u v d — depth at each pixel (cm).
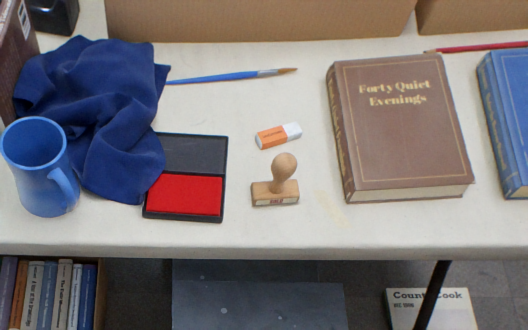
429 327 138.6
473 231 67.3
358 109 71.5
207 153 72.7
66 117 70.4
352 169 67.8
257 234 67.9
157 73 77.8
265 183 68.9
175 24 78.3
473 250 67.5
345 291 146.3
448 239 67.0
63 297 128.8
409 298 141.9
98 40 79.9
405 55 74.8
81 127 72.6
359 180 67.1
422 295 142.2
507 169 68.4
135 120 70.4
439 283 111.1
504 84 72.3
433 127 70.0
